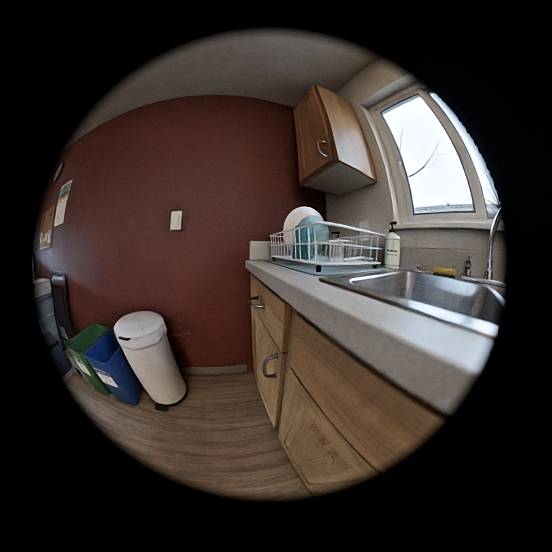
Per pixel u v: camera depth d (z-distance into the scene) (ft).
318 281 0.862
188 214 2.429
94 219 1.547
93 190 1.360
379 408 0.219
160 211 2.224
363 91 1.038
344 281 0.815
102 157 1.217
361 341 0.326
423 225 1.131
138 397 1.257
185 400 1.811
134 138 1.546
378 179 1.788
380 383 0.265
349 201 2.583
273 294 1.296
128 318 1.597
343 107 1.491
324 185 2.437
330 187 2.486
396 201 1.702
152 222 2.193
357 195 2.347
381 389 0.251
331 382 0.494
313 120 1.699
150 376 1.394
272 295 1.323
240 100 2.247
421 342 0.167
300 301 0.689
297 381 0.805
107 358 1.269
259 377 2.091
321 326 0.520
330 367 0.523
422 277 1.008
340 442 0.271
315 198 3.235
